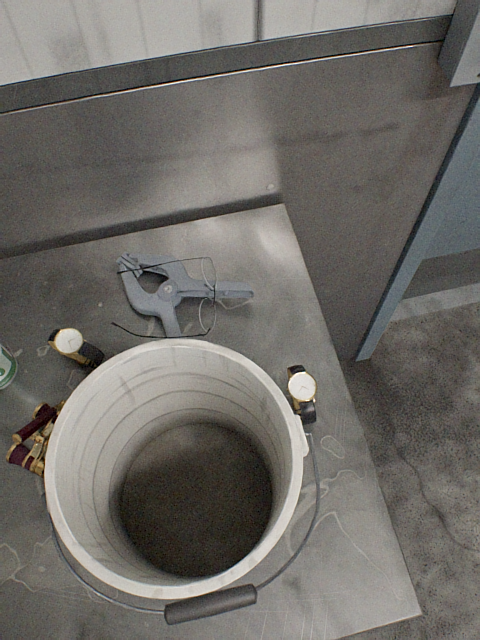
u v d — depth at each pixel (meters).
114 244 0.878
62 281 0.846
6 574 0.653
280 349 0.791
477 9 0.610
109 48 0.600
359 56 0.691
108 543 0.517
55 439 0.458
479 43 0.647
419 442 1.625
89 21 0.566
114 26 0.578
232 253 0.868
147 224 0.898
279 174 0.865
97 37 0.585
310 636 0.621
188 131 0.739
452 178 0.963
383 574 0.651
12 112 0.644
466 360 1.746
